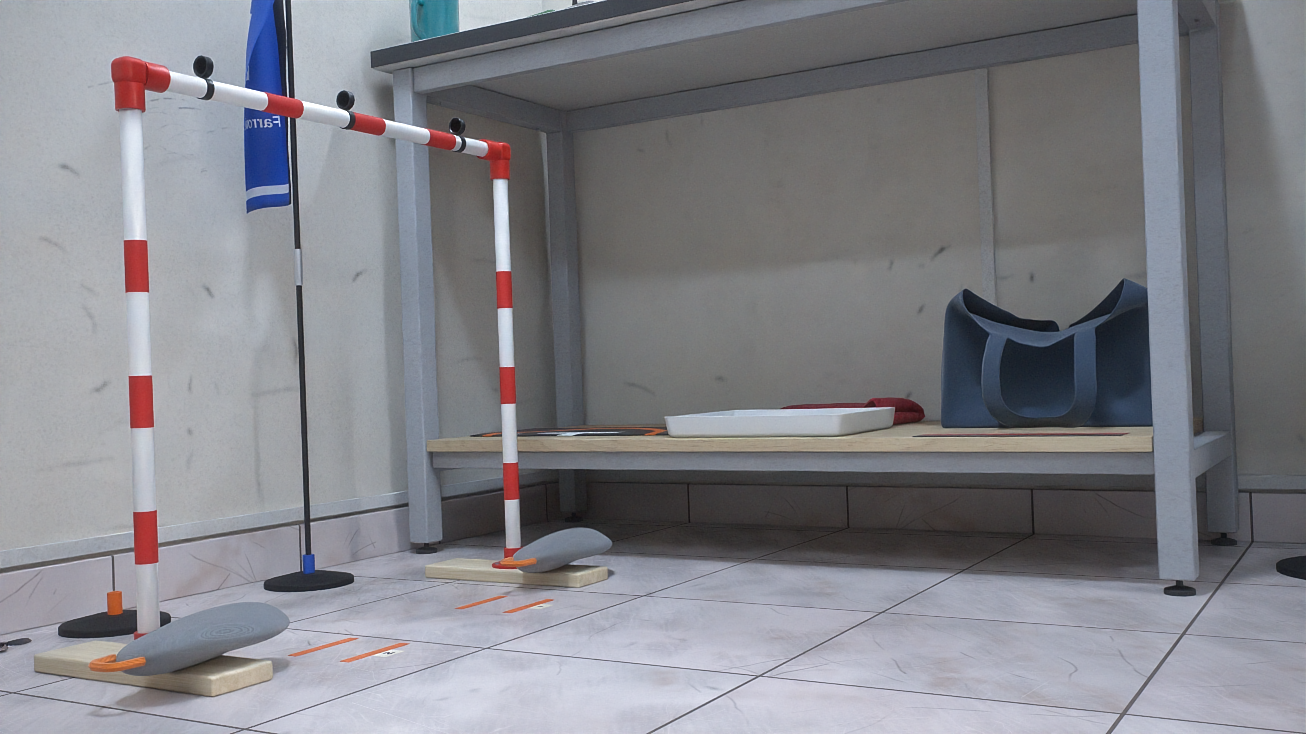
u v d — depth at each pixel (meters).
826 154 2.126
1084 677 1.066
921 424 1.889
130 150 1.196
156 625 1.200
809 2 1.628
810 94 2.095
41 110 1.517
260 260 1.798
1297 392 1.769
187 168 1.696
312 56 1.899
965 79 2.003
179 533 1.650
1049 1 1.746
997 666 1.114
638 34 1.761
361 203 1.978
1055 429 1.626
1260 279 1.791
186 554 1.658
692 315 2.263
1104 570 1.595
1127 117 1.879
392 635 1.349
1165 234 1.407
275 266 1.822
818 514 2.130
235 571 1.727
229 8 1.767
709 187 2.241
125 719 1.047
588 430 2.041
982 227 1.980
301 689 1.125
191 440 1.686
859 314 2.100
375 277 1.999
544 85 2.130
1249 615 1.294
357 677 1.162
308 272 1.877
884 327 2.078
